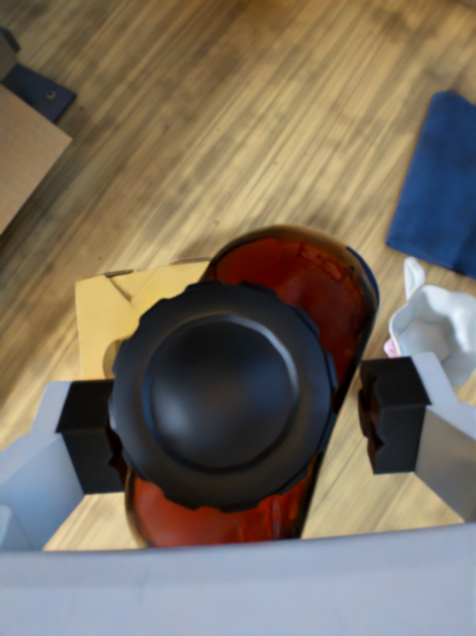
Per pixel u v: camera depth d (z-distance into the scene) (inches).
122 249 17.99
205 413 2.85
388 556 2.48
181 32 19.49
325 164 18.02
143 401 2.96
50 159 15.01
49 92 19.11
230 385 2.85
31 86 19.34
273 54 19.00
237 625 2.26
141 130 18.80
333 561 2.49
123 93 19.16
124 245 18.02
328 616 2.25
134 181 18.44
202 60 19.17
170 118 18.80
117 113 19.01
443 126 17.33
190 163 18.40
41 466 3.75
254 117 18.56
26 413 17.19
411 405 3.79
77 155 18.81
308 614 2.27
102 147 18.79
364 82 18.51
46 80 19.33
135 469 2.94
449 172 17.21
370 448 4.22
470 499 3.64
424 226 16.69
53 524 3.97
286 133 18.34
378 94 18.38
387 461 4.09
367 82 18.51
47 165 15.00
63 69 19.59
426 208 16.81
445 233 16.85
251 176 18.13
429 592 2.28
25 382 17.39
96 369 14.68
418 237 16.60
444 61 18.46
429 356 4.21
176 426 2.90
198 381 2.88
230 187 18.12
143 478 2.93
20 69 19.54
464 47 18.52
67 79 19.49
